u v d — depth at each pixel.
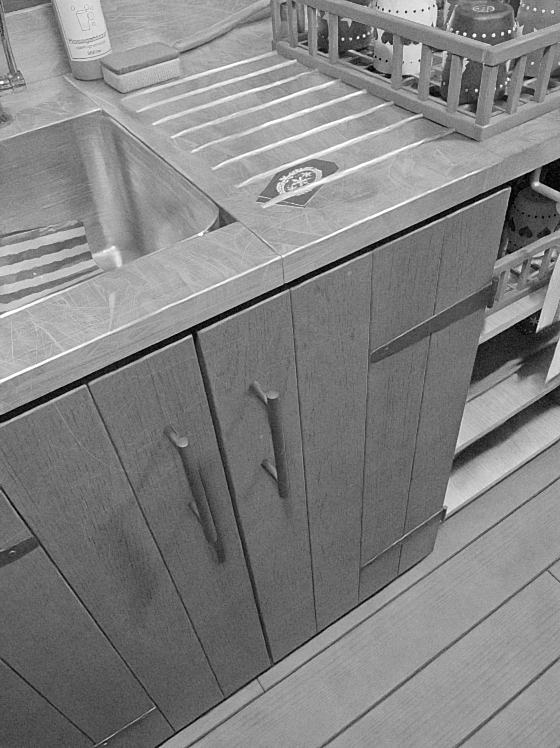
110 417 0.525
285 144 0.671
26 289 0.811
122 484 0.584
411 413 0.830
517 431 1.405
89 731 0.846
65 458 0.523
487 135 0.644
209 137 0.698
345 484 0.842
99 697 0.805
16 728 0.734
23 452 0.494
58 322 0.482
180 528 0.681
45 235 0.822
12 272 0.806
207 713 1.098
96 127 0.776
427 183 0.592
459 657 1.135
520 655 1.130
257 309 0.549
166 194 0.692
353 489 0.865
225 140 0.685
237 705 1.104
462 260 0.685
